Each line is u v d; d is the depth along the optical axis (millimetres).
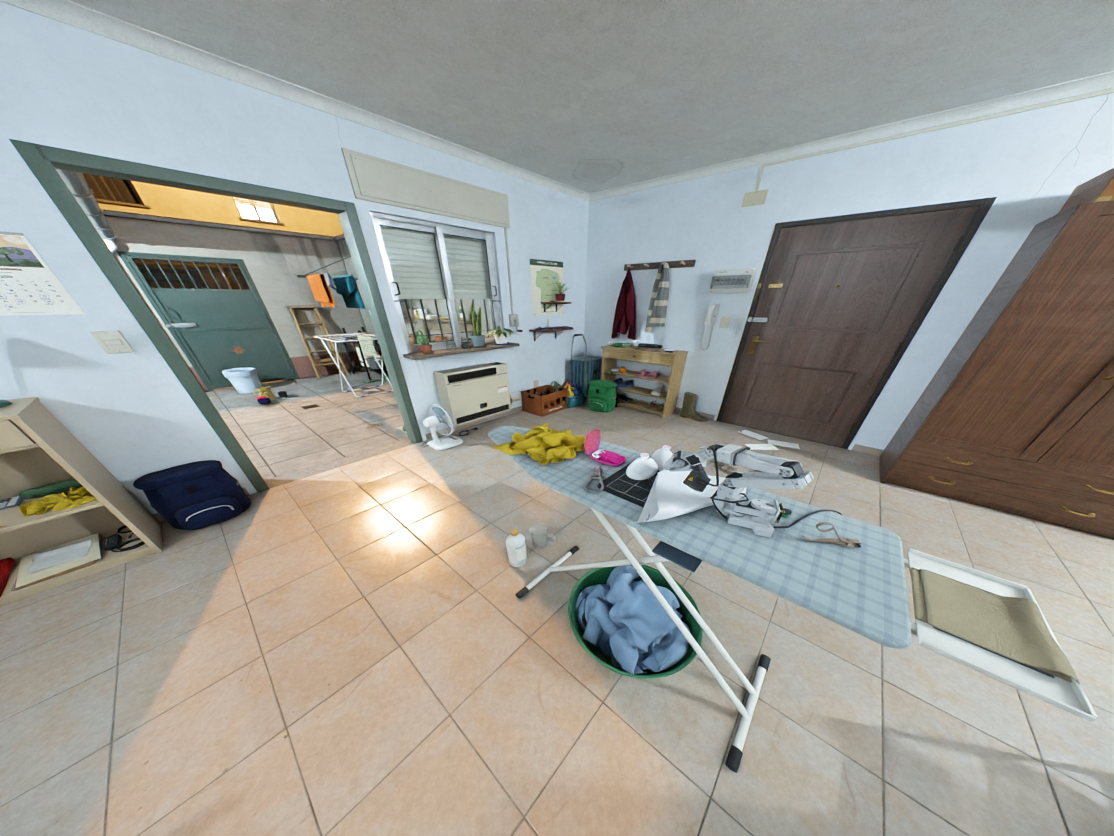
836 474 2209
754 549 615
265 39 1214
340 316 4855
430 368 2515
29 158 1126
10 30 1036
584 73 1391
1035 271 1410
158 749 852
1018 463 1676
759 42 1220
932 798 773
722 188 2393
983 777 807
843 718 920
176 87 1286
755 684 984
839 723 909
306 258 4338
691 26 1150
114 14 1109
